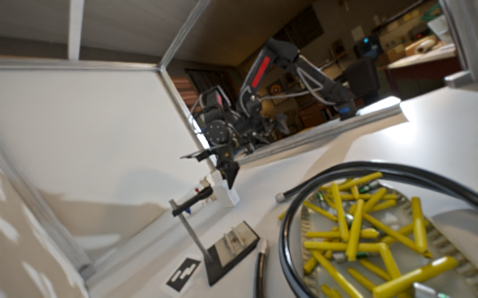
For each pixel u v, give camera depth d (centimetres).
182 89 216.2
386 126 46.9
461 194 16.7
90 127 72.6
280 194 38.1
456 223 16.8
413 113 45.5
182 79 223.6
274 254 25.7
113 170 74.1
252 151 92.2
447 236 14.9
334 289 15.2
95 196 66.3
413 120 41.9
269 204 40.4
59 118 65.4
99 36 141.9
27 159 55.2
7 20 97.0
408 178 22.4
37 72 64.4
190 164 107.8
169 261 38.8
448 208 18.6
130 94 92.0
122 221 70.4
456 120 32.6
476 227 15.5
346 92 56.8
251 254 28.2
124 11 132.8
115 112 82.8
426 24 204.5
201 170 113.1
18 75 59.8
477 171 20.6
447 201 19.4
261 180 57.9
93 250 60.5
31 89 61.5
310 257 20.0
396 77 128.8
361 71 178.3
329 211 27.4
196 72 252.7
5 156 49.9
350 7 260.1
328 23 282.0
